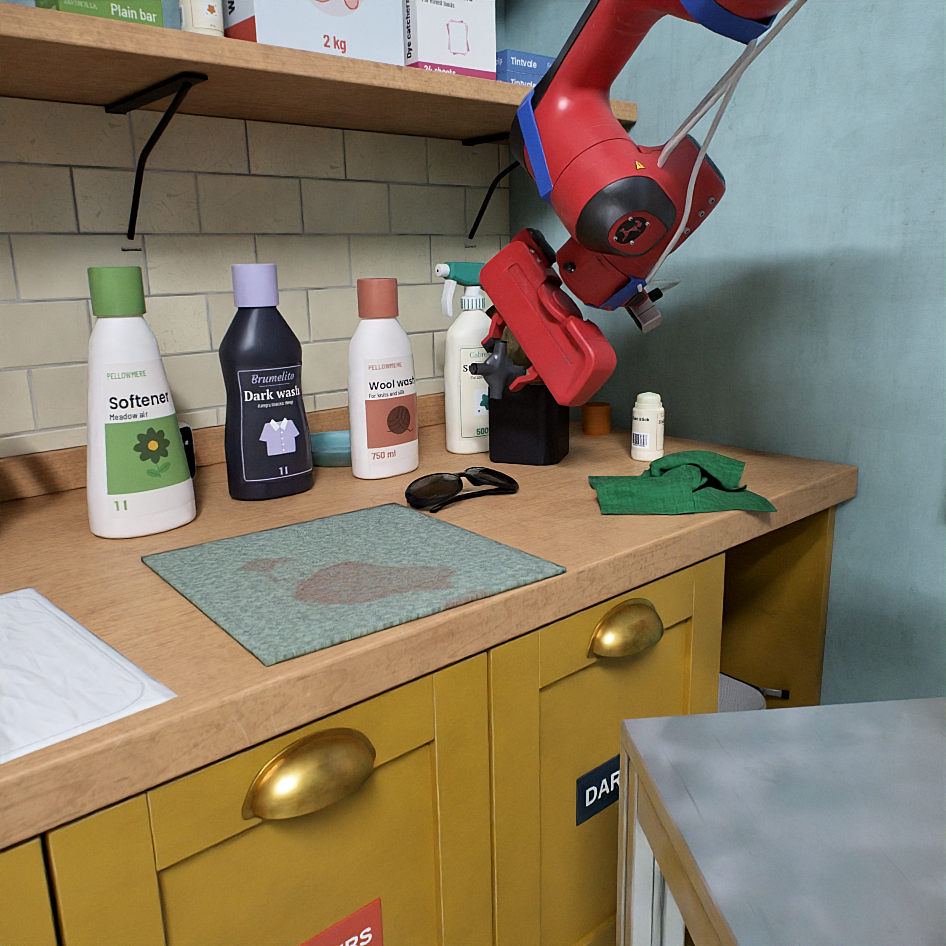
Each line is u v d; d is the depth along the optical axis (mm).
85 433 1039
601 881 852
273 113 1071
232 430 947
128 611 660
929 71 923
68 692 533
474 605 656
